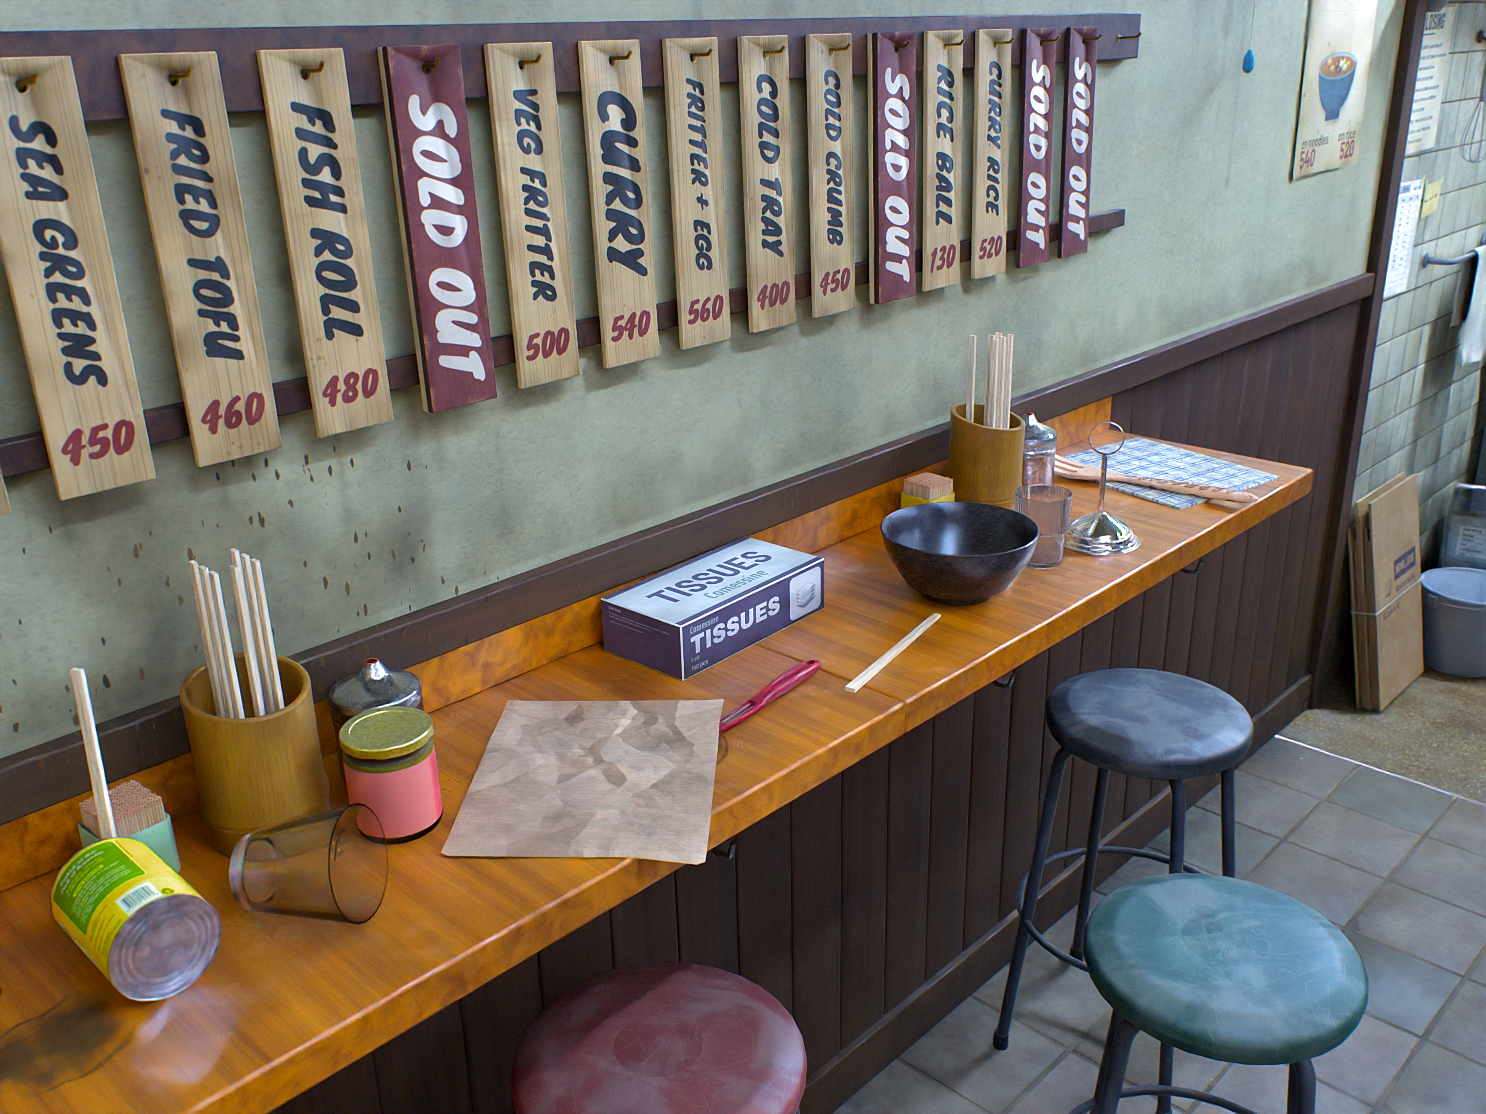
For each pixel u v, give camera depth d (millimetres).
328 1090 1320
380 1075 1364
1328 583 3039
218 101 988
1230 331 2347
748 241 1418
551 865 1039
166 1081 832
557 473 1342
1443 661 3303
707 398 1471
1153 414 2250
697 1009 1354
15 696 1010
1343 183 2598
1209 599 2612
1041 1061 2108
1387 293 2902
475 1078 1463
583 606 1388
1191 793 2756
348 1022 881
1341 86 2474
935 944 2146
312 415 1132
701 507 1506
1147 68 1971
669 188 1358
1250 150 2276
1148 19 1940
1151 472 1895
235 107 1006
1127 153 1988
